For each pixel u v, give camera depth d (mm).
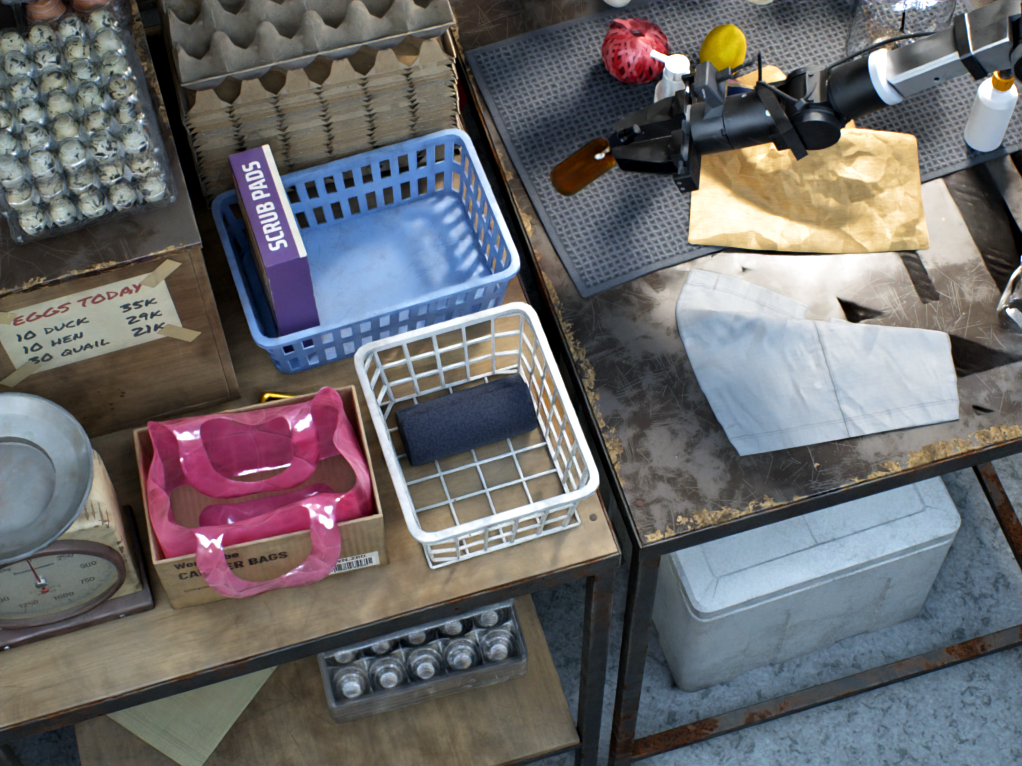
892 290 2162
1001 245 2190
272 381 2113
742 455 2060
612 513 2981
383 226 2208
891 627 2921
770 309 2149
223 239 2087
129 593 1963
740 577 2603
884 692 2870
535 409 2087
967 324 2139
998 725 2843
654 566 2075
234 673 1974
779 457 2060
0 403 1815
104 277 1832
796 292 2162
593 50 2332
